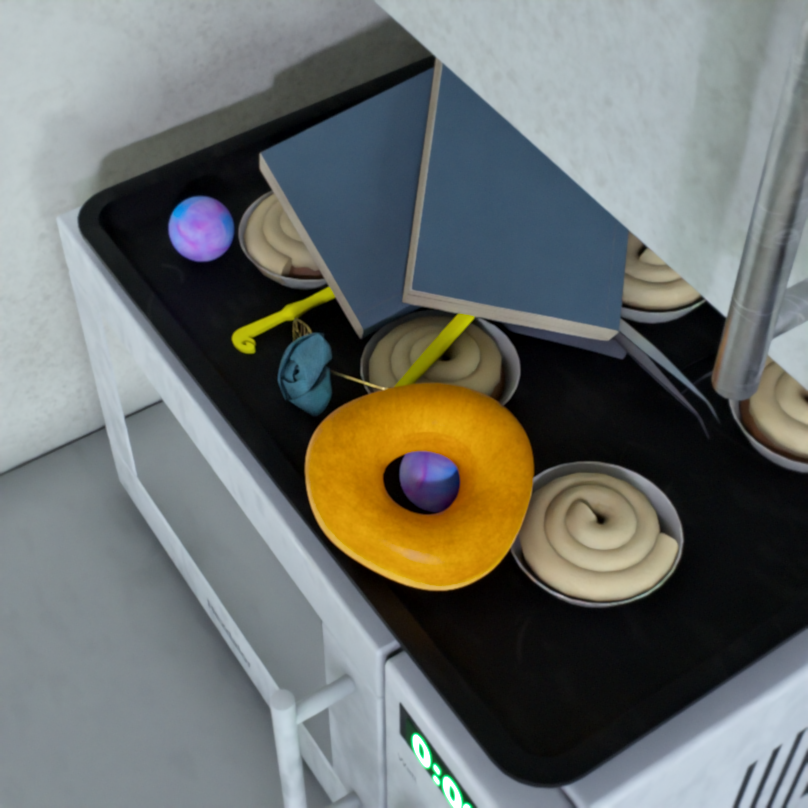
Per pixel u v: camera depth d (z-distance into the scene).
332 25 0.962
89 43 0.864
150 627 0.976
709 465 0.719
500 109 0.488
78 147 0.910
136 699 0.940
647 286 0.770
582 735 0.621
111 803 0.893
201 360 0.740
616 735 0.602
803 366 0.405
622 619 0.660
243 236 0.806
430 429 0.649
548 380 0.756
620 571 0.652
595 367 0.762
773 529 0.693
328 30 0.963
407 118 0.771
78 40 0.858
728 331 0.352
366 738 0.737
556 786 0.590
